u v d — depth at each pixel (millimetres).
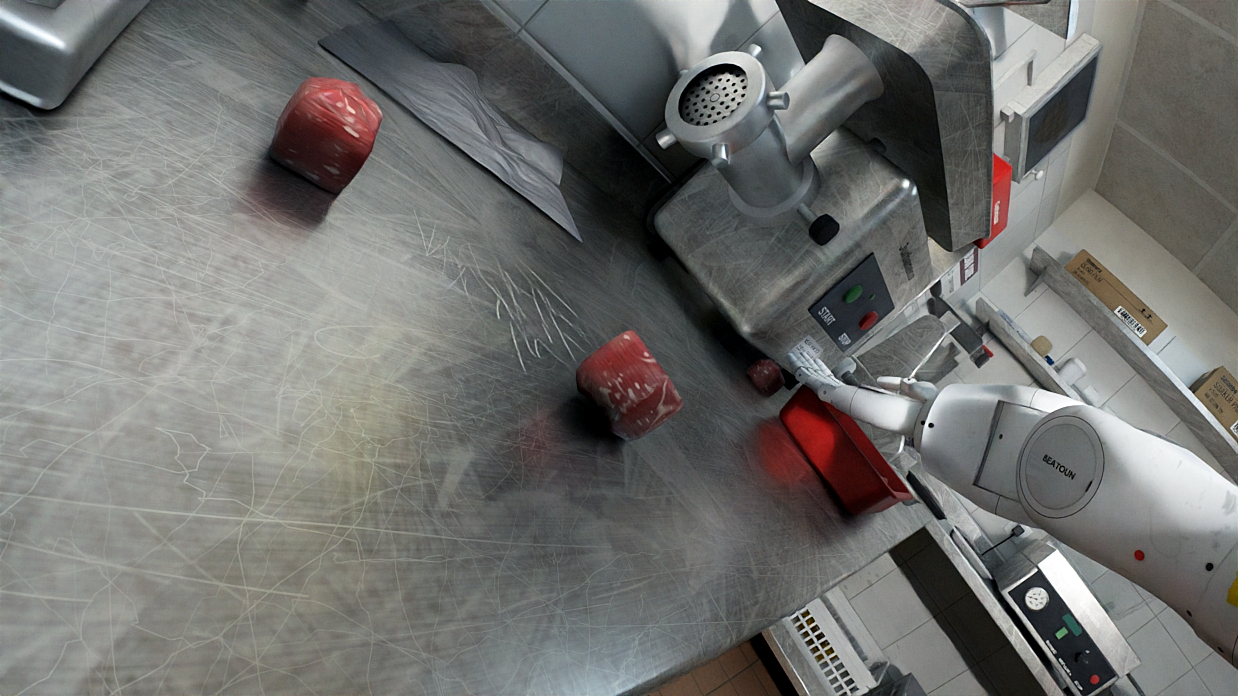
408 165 253
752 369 587
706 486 267
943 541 1431
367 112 176
